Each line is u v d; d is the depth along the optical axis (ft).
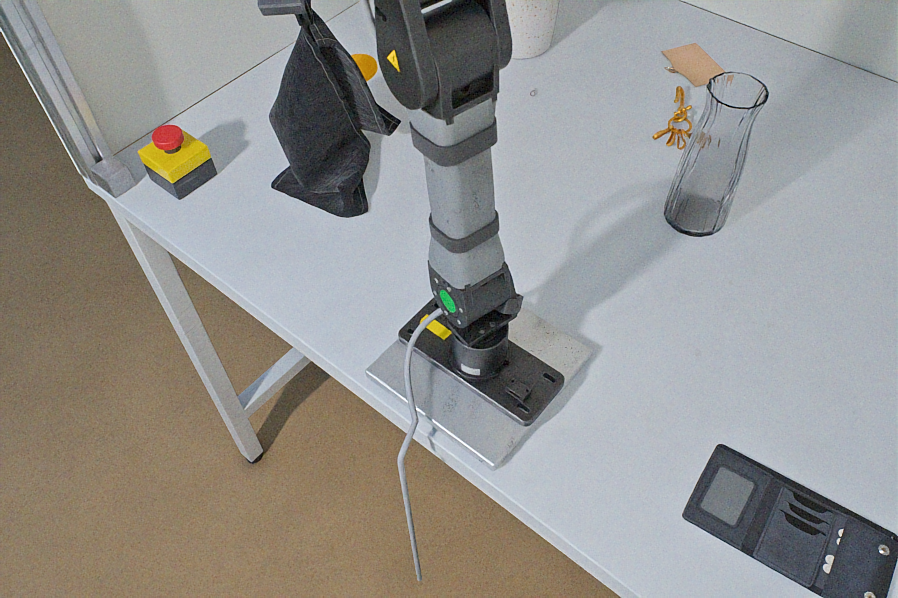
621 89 3.834
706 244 3.180
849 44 3.858
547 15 3.821
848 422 2.656
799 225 3.235
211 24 3.670
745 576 2.339
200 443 5.984
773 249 3.155
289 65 3.036
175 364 6.449
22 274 7.109
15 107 8.662
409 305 3.015
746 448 2.603
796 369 2.794
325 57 3.127
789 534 2.389
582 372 2.806
